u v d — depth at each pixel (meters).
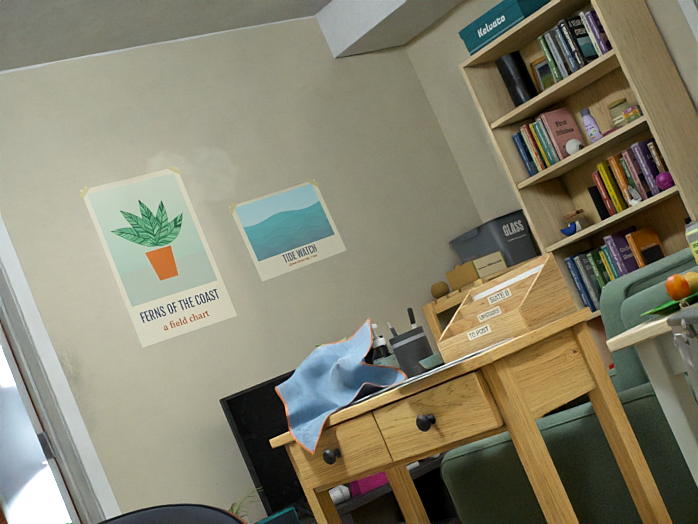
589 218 4.819
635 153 4.381
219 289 4.450
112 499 3.963
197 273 4.419
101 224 4.262
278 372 4.483
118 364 4.137
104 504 3.942
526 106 4.577
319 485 2.761
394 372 2.767
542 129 4.658
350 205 4.910
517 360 2.326
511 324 2.394
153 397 4.173
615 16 4.254
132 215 4.342
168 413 4.186
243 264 4.542
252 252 4.579
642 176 4.422
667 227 4.559
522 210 5.002
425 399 2.422
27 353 4.025
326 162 4.909
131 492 4.021
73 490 4.015
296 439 2.718
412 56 5.333
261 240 4.618
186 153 4.551
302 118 4.910
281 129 4.834
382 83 5.212
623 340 2.042
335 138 4.973
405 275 4.957
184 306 4.347
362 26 4.928
